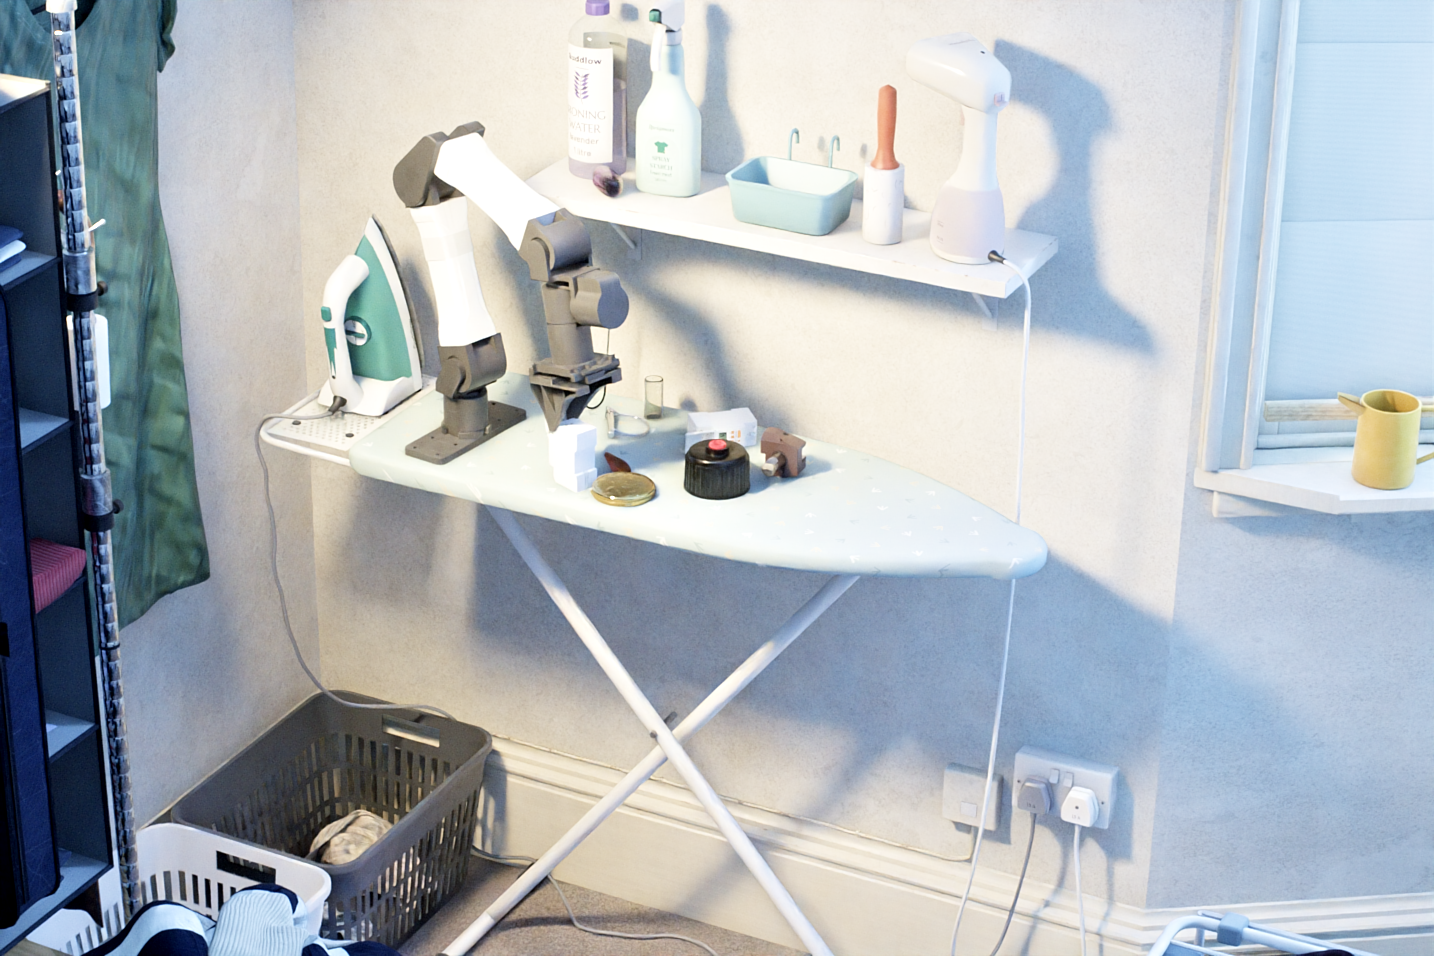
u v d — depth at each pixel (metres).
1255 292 3.961
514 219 4.009
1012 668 4.322
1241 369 4.007
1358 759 4.311
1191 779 4.292
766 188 3.999
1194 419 4.046
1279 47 3.813
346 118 4.472
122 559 4.188
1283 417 4.067
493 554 4.663
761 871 4.371
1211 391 4.007
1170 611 4.172
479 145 4.078
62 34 3.223
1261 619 4.192
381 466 4.201
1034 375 4.126
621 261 4.353
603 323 3.959
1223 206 3.903
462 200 4.151
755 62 4.132
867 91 4.073
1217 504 4.087
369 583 4.798
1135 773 4.298
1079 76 3.927
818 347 4.262
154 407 4.209
